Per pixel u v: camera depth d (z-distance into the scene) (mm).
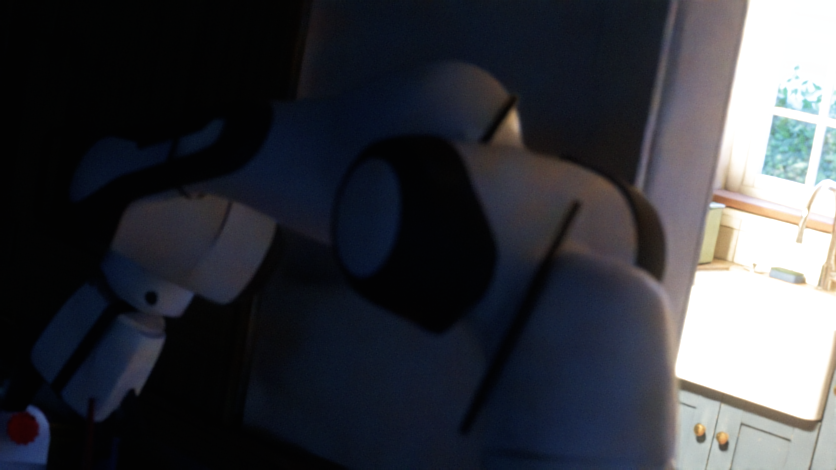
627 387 756
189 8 1601
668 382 774
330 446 1497
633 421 754
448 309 801
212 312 1557
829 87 4565
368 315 1464
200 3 1589
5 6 1838
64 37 1752
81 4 1731
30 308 1793
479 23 1376
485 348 815
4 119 1834
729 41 1309
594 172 913
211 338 1558
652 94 1238
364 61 1471
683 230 1321
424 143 820
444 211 793
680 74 1255
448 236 791
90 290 1296
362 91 959
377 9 1460
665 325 781
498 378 788
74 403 1289
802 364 3674
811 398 3661
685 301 1367
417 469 1421
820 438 3689
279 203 1008
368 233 809
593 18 1293
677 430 784
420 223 793
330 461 1497
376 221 806
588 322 762
